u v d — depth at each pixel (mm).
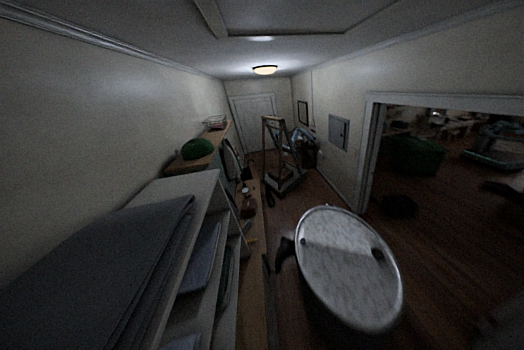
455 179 2124
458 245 1315
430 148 2028
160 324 212
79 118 401
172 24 462
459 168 2357
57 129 352
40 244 291
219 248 531
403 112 2977
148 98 689
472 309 957
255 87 3010
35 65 339
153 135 668
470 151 2503
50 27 373
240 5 386
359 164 1434
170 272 271
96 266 245
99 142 438
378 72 1028
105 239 290
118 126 509
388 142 2658
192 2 361
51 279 231
